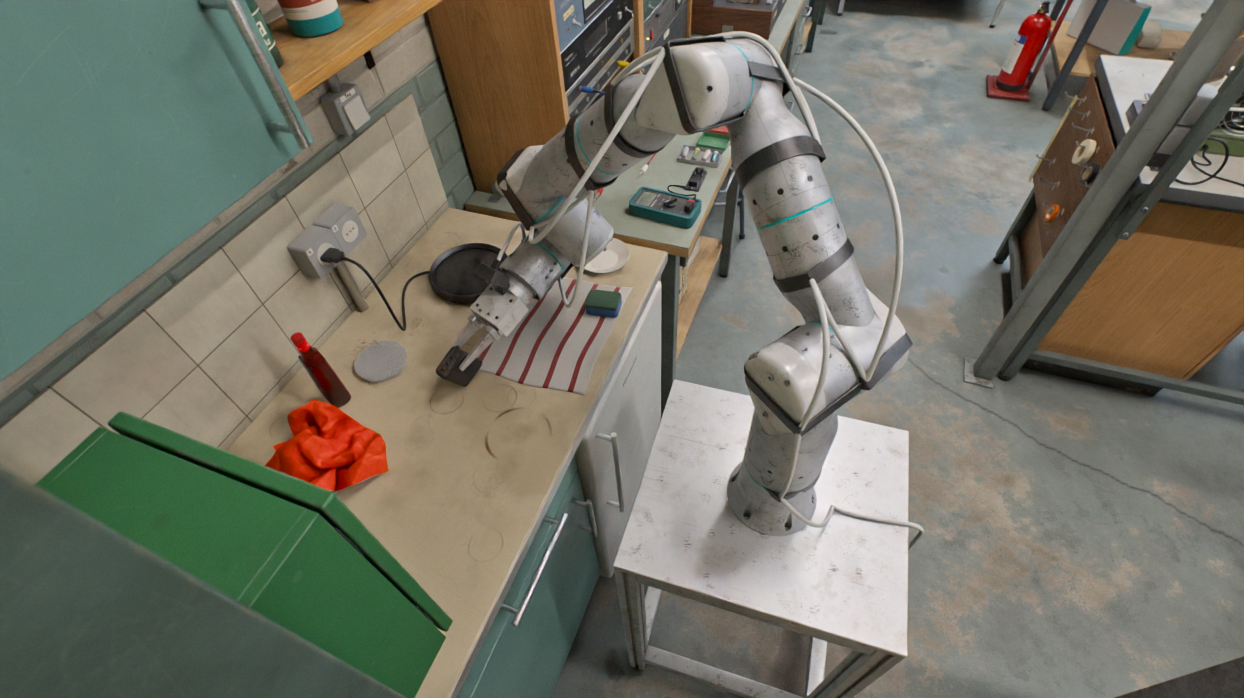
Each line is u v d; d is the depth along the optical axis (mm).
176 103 562
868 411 2065
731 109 703
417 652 665
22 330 492
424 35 1283
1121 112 1685
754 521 1017
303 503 468
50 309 507
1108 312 1851
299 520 452
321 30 887
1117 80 1805
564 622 1392
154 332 883
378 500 971
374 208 1255
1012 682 1506
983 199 2813
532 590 962
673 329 1680
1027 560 1703
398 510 958
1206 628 1564
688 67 665
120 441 510
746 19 2087
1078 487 1840
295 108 685
